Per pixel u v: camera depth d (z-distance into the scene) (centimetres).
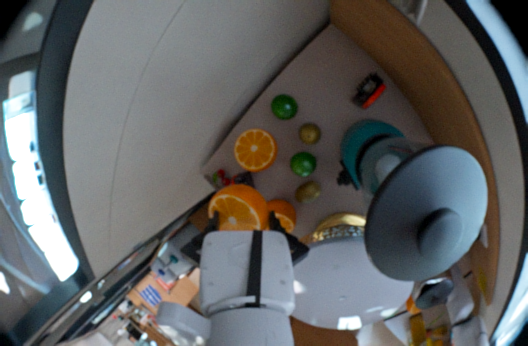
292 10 20.2
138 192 35.0
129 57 11.1
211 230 23.9
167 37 12.5
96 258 36.0
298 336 144.2
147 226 59.3
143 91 16.4
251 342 9.8
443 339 45.1
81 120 11.5
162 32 11.5
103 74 10.1
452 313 22.4
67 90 7.7
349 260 26.5
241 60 25.9
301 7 20.4
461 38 5.1
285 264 17.9
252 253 18.3
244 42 21.9
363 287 27.5
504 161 7.7
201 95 26.8
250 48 24.3
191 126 32.9
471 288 31.9
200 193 95.3
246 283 15.4
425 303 26.2
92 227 26.1
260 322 11.3
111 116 15.0
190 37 14.6
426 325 47.0
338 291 29.9
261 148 39.7
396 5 10.0
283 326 11.8
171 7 9.4
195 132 36.4
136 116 18.7
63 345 41.4
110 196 26.0
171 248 106.1
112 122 15.8
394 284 24.8
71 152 12.6
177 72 18.2
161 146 29.6
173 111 24.5
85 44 6.2
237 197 25.9
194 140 39.2
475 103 9.7
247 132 40.3
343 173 33.8
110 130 16.4
